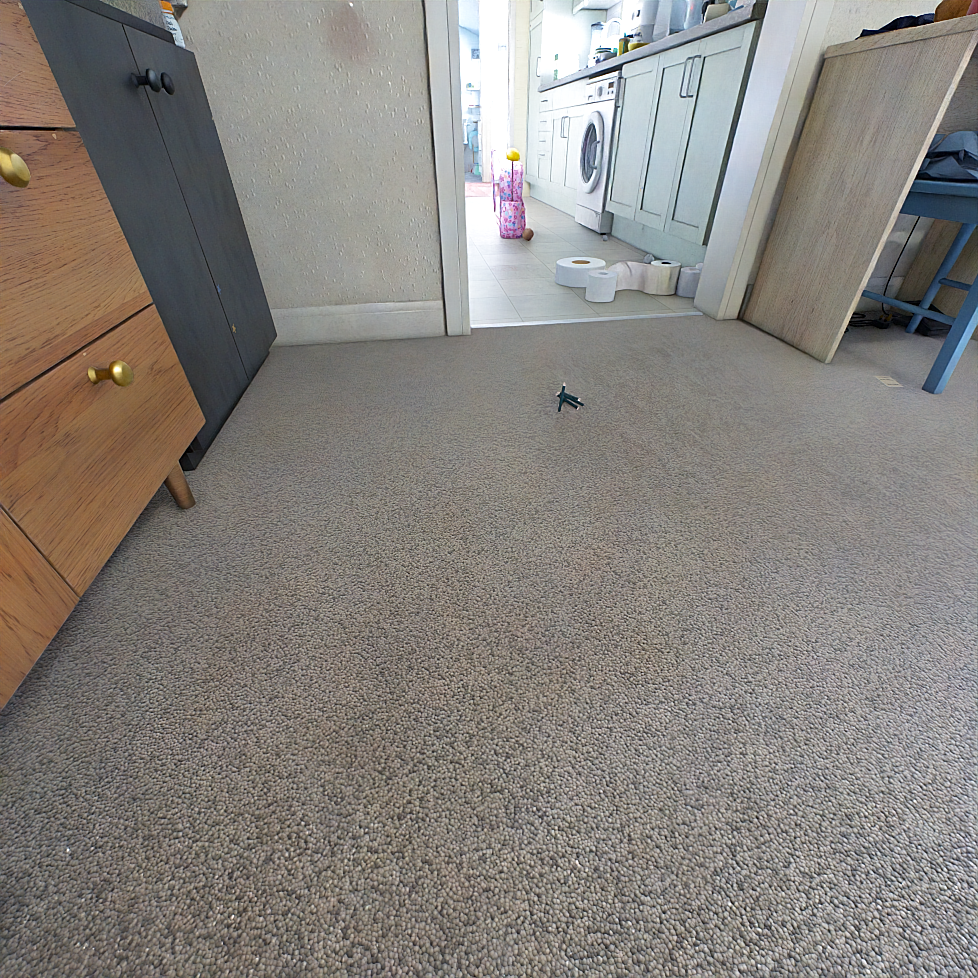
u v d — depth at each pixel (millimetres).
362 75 1198
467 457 1008
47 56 630
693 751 523
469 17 7302
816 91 1332
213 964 393
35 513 477
